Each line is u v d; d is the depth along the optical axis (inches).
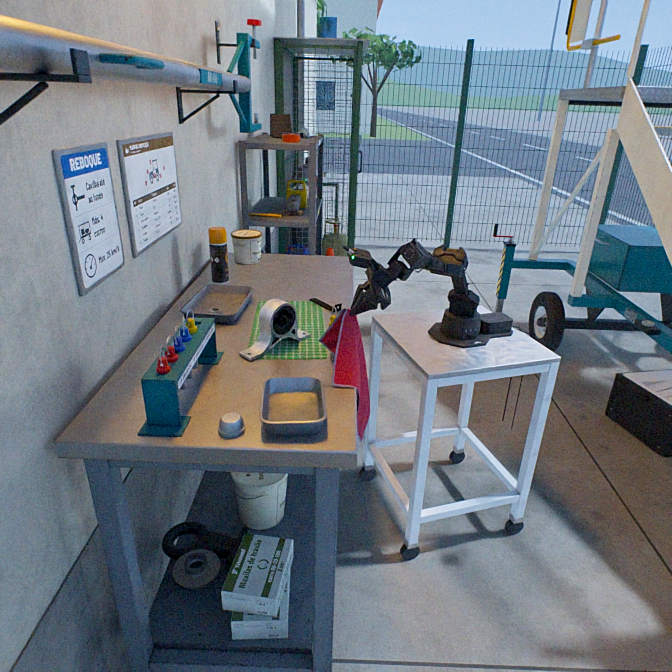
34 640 38.78
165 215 63.53
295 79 195.29
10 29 24.66
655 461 94.87
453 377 60.95
